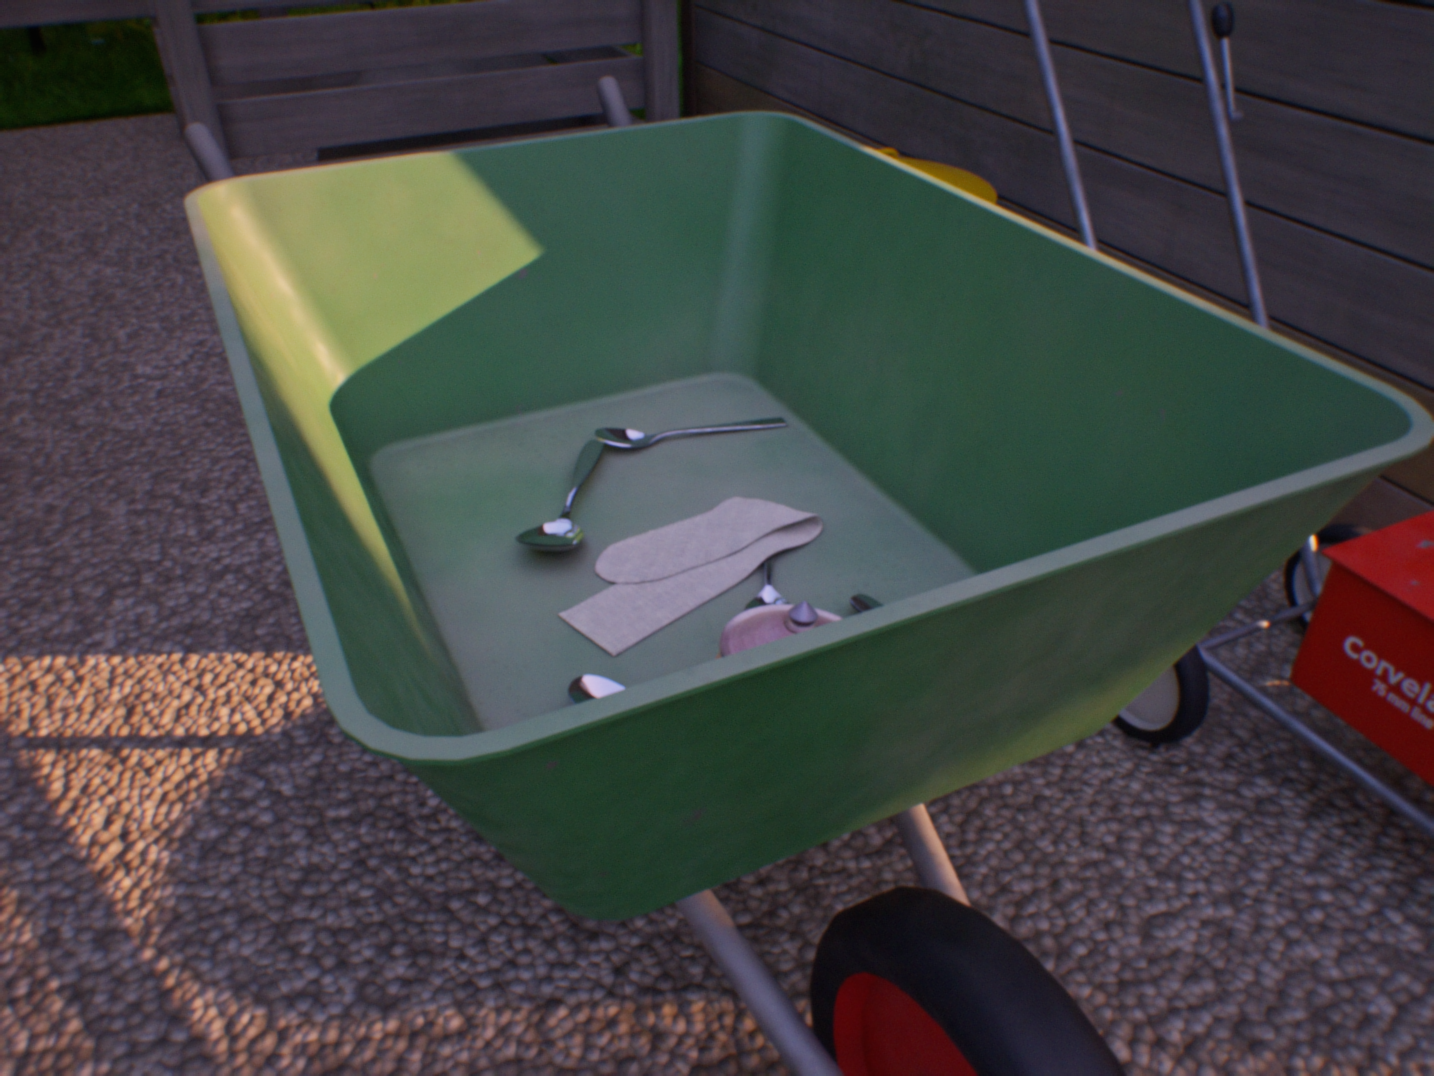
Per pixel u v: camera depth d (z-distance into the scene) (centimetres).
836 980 78.7
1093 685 69.1
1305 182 147.8
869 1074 83.2
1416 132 132.9
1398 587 103.2
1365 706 109.0
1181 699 119.1
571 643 86.6
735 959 79.1
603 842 54.7
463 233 110.2
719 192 120.0
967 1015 62.1
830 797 64.1
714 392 121.4
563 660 84.9
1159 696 123.6
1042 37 121.1
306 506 59.2
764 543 95.8
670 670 83.9
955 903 69.9
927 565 94.6
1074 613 58.1
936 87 212.0
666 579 92.9
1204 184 162.4
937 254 97.9
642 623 88.1
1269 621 132.0
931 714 60.6
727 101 290.8
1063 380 85.6
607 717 43.4
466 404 114.2
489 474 107.6
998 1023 60.9
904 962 66.9
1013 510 89.8
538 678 83.3
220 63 248.7
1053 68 121.5
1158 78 164.9
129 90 386.7
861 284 107.1
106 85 392.7
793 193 117.2
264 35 249.6
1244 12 149.4
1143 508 79.1
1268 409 71.1
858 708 55.4
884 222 104.3
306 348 105.4
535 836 51.5
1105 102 175.3
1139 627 64.3
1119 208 178.4
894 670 53.6
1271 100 150.9
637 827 55.0
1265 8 146.5
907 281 101.3
